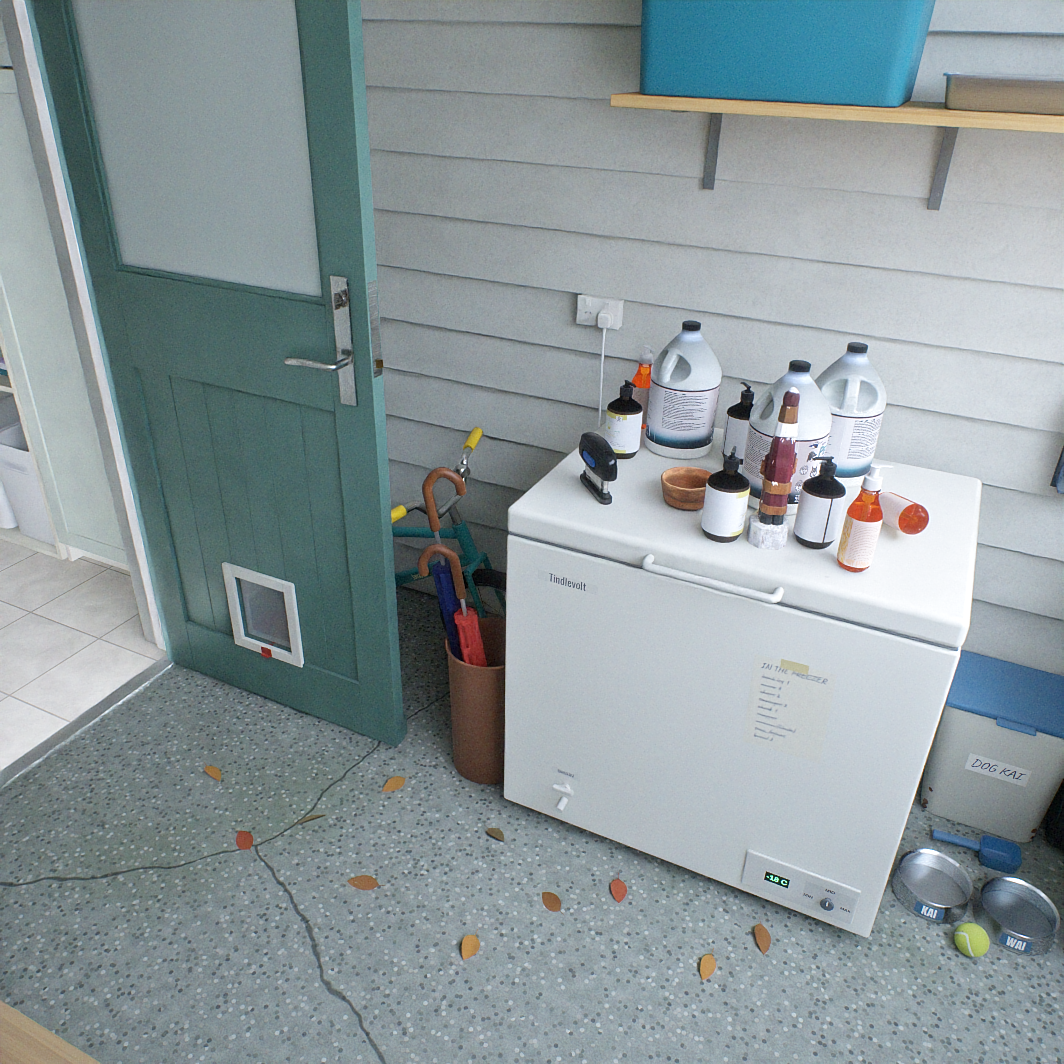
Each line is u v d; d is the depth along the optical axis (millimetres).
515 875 1991
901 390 2026
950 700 2012
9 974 1752
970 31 1687
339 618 2217
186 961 1786
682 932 1875
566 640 1826
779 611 1578
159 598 2504
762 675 1651
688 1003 1736
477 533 2774
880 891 1751
